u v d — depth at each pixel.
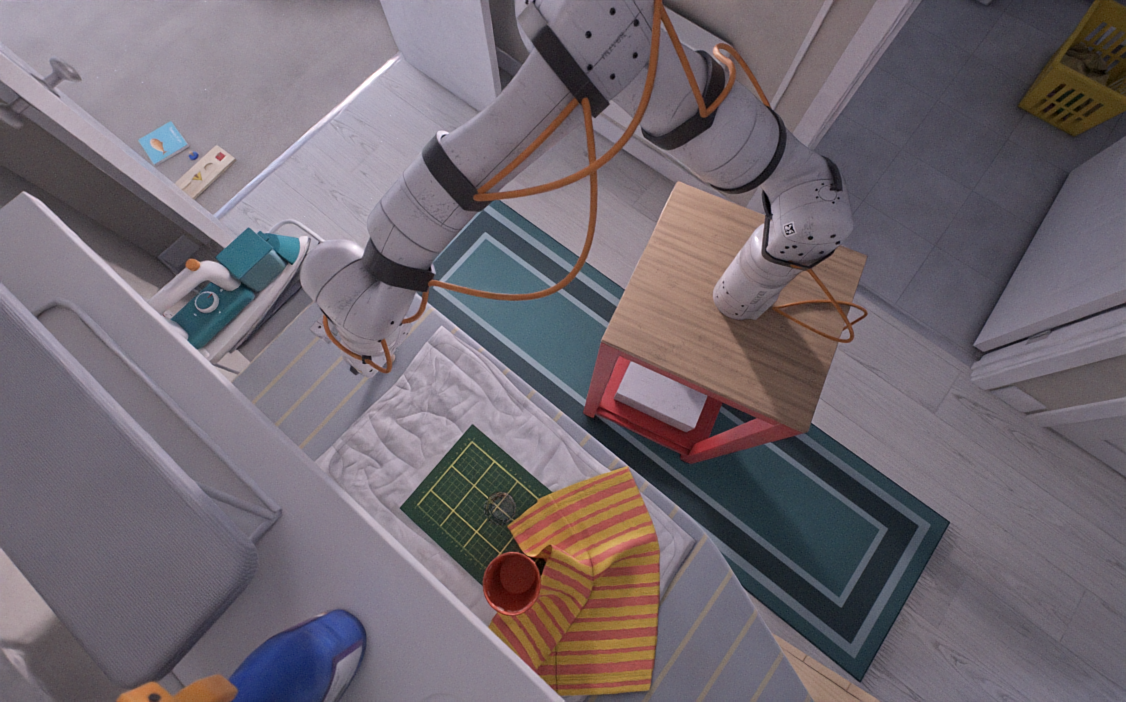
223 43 2.219
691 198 0.999
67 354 0.356
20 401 0.337
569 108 0.381
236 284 0.870
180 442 0.422
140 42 2.228
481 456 0.828
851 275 0.947
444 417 0.850
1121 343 1.283
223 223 1.962
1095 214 1.624
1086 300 1.394
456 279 1.873
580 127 2.065
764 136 0.505
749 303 0.851
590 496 0.808
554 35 0.353
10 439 0.329
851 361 1.768
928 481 1.649
